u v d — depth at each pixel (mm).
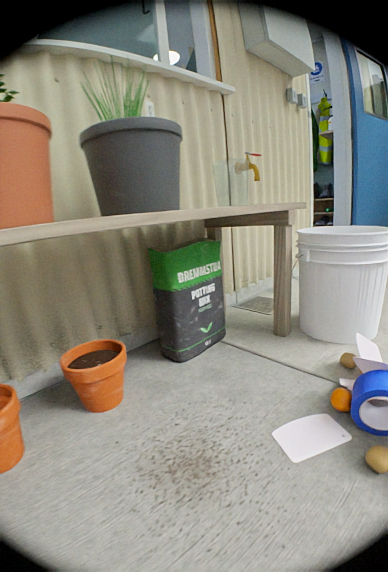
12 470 474
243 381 704
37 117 385
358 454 446
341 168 2155
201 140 1000
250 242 1315
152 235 919
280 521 356
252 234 1305
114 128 488
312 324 883
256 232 1312
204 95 953
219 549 328
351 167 2094
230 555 318
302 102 1359
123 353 631
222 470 457
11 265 643
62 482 450
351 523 330
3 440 451
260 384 685
